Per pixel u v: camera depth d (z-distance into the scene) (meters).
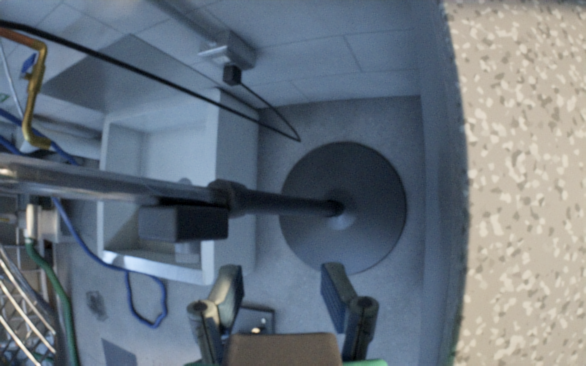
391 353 0.912
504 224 0.082
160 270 0.948
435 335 0.156
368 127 1.019
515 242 0.080
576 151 0.073
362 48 0.699
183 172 1.204
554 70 0.077
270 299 1.078
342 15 0.568
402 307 0.922
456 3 0.092
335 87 0.950
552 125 0.077
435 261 0.244
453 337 0.084
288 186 1.078
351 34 0.639
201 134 1.190
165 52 0.703
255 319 1.058
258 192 0.509
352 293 0.165
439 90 0.155
